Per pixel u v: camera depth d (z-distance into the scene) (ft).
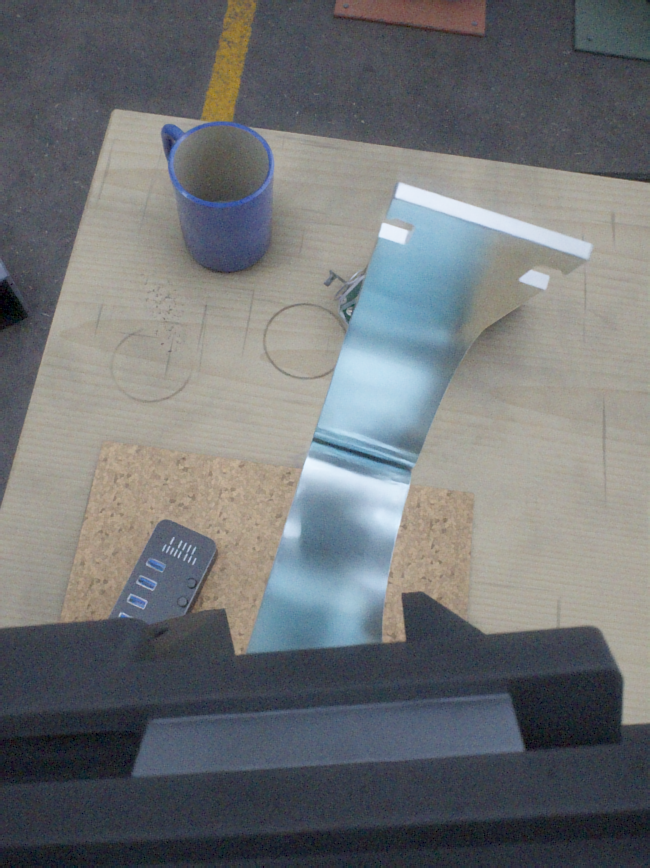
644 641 1.806
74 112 5.921
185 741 0.264
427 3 6.475
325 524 0.706
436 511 1.882
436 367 0.675
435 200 0.373
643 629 1.816
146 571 1.721
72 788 0.241
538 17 6.542
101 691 0.281
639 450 1.978
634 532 1.900
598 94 6.269
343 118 6.036
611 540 1.890
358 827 0.214
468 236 0.394
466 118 6.103
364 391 0.709
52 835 0.225
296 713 0.269
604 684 0.260
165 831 0.221
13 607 1.758
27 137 5.814
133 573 1.718
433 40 6.381
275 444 1.932
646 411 2.019
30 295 5.340
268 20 6.363
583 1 6.586
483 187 2.247
